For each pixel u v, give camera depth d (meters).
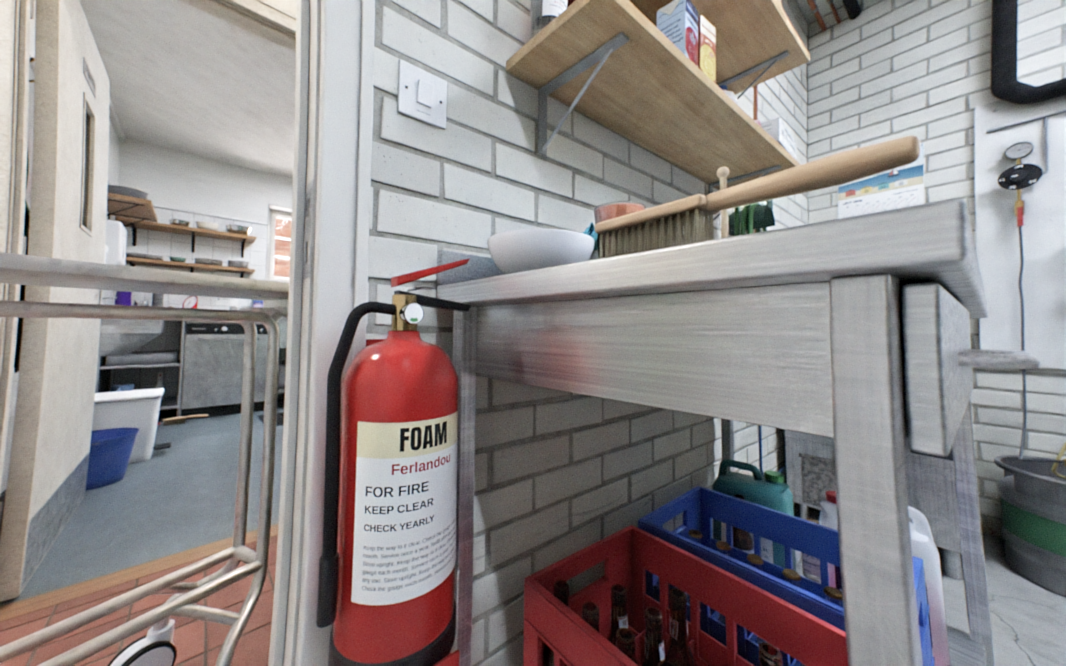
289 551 0.558
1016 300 1.624
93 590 1.265
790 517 0.903
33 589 1.283
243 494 0.991
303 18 0.590
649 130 0.992
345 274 0.551
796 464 1.655
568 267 0.426
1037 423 1.592
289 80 2.736
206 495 1.917
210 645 1.038
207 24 2.276
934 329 0.251
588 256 0.577
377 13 0.621
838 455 0.259
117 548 1.489
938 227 0.216
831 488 1.573
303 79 0.586
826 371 0.288
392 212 0.622
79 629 1.113
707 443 1.317
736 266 0.293
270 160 4.040
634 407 1.040
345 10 0.562
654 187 1.132
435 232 0.671
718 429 1.365
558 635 0.597
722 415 0.342
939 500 1.369
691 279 0.319
